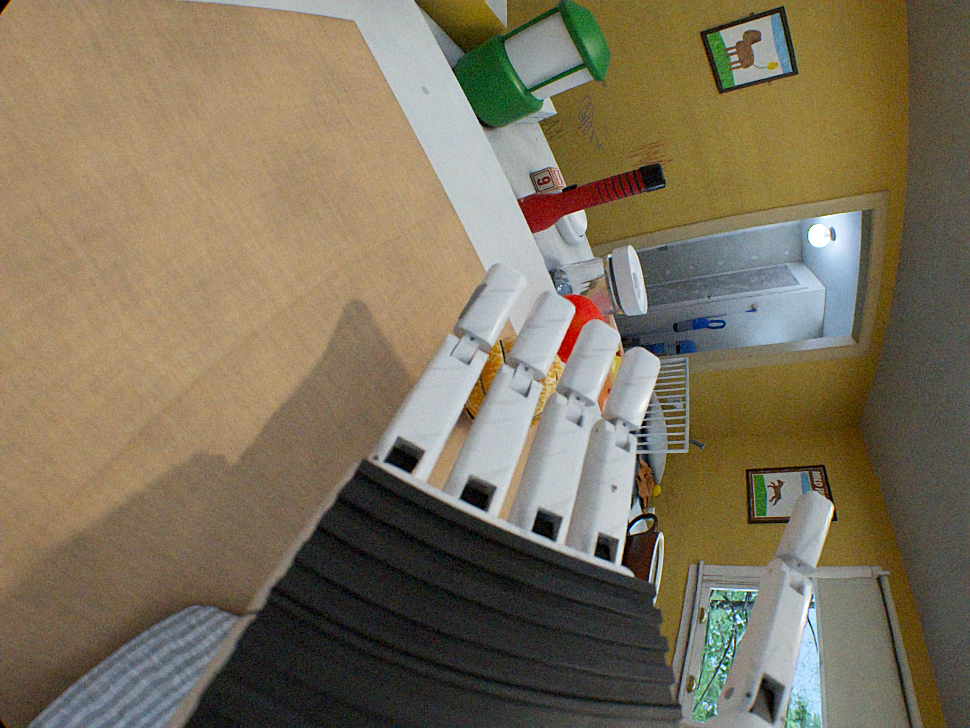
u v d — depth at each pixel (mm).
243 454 93
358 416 136
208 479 82
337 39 125
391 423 82
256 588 86
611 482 95
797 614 61
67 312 51
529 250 290
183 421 78
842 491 1433
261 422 100
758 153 1138
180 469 75
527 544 60
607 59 237
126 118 58
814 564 72
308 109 116
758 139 1098
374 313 147
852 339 1422
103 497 54
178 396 77
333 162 129
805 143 995
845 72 730
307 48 111
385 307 153
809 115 914
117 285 62
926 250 807
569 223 450
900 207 897
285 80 104
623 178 288
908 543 939
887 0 498
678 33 956
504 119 309
